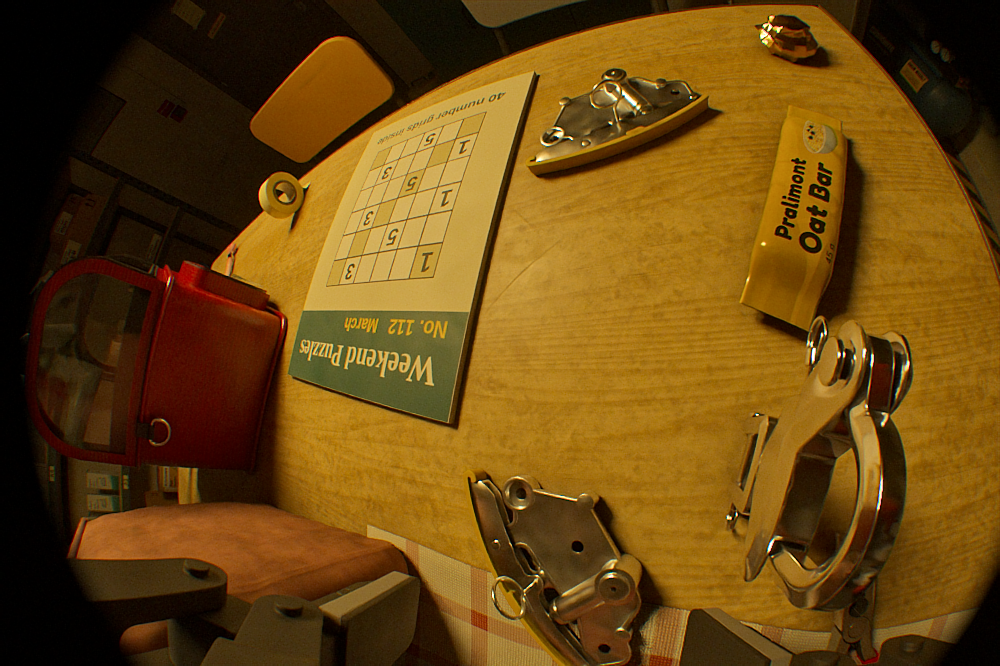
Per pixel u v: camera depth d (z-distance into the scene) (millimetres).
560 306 154
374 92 537
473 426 158
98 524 73
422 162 223
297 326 256
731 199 130
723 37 149
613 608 105
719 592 97
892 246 93
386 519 168
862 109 103
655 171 149
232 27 800
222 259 498
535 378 150
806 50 112
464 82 245
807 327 99
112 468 766
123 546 64
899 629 54
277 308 287
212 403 208
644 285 139
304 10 886
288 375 246
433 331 175
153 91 792
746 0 353
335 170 309
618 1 749
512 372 156
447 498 155
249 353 236
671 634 98
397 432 177
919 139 85
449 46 945
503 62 231
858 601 67
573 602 107
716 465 111
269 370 257
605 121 160
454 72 1070
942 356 75
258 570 87
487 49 972
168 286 158
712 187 135
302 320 245
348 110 566
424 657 137
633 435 127
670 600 104
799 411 52
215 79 1051
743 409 112
